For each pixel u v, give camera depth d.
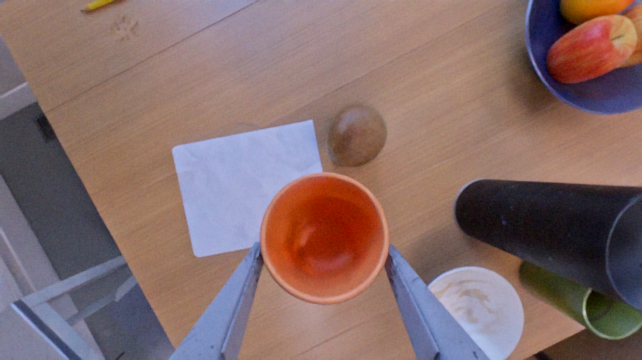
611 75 0.350
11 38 0.360
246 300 0.105
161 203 0.371
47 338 0.424
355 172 0.370
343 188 0.153
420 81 0.365
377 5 0.360
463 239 0.375
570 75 0.323
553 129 0.369
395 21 0.361
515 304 0.317
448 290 0.365
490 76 0.365
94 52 0.362
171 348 0.822
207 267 0.375
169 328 0.379
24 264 1.039
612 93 0.340
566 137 0.369
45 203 1.121
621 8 0.301
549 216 0.220
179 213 0.372
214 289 0.377
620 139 0.370
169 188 0.370
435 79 0.365
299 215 0.190
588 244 0.185
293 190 0.147
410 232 0.374
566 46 0.314
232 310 0.094
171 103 0.365
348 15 0.361
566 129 0.369
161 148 0.368
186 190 0.369
